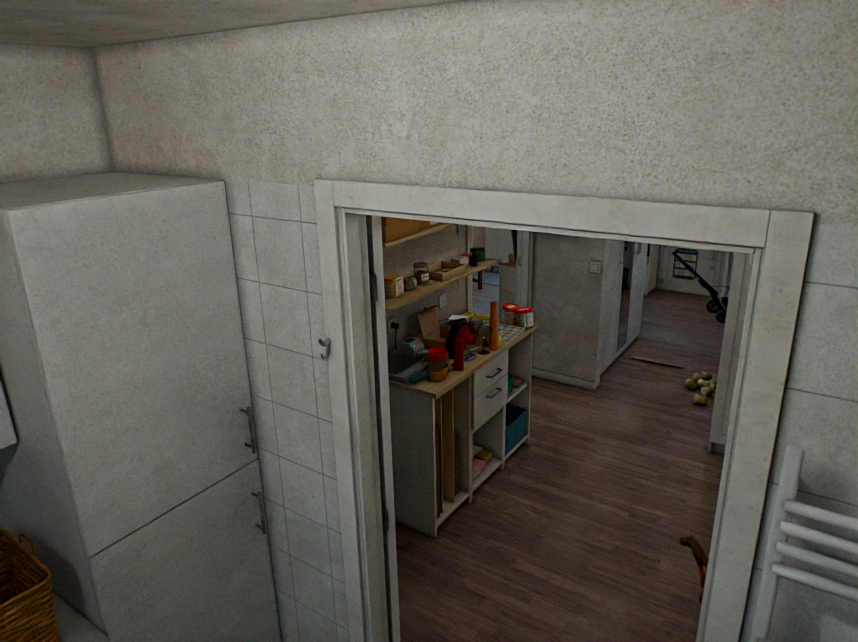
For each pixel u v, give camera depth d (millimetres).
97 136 2099
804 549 1105
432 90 1370
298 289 1792
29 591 1591
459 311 4333
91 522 1661
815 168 1012
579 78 1185
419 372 3408
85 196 1561
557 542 3416
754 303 1121
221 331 1919
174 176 1967
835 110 976
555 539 3439
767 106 1026
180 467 1872
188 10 1304
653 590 3064
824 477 1133
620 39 1125
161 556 1866
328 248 1661
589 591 3068
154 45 1857
